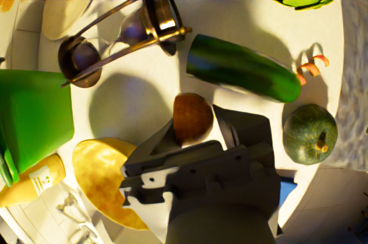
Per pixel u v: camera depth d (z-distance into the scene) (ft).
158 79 0.579
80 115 0.712
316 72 0.395
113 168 0.690
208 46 0.382
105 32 0.584
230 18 0.477
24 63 0.628
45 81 0.506
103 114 0.670
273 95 0.389
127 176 0.248
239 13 0.466
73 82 0.442
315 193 3.386
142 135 0.645
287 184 0.507
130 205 0.196
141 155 0.263
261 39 0.471
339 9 0.343
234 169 0.189
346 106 0.646
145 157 0.250
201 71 0.412
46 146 0.517
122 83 0.614
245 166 0.187
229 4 0.465
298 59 0.453
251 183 0.173
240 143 0.243
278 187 0.175
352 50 0.558
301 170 0.530
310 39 0.422
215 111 0.419
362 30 0.489
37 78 0.459
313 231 3.674
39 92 0.468
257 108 0.525
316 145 0.354
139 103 0.616
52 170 0.751
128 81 0.607
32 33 0.624
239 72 0.377
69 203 0.891
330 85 0.436
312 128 0.354
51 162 0.764
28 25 0.564
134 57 0.580
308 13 0.397
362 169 0.661
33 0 0.514
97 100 0.663
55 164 0.791
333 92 0.437
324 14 0.376
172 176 0.196
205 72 0.410
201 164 0.189
